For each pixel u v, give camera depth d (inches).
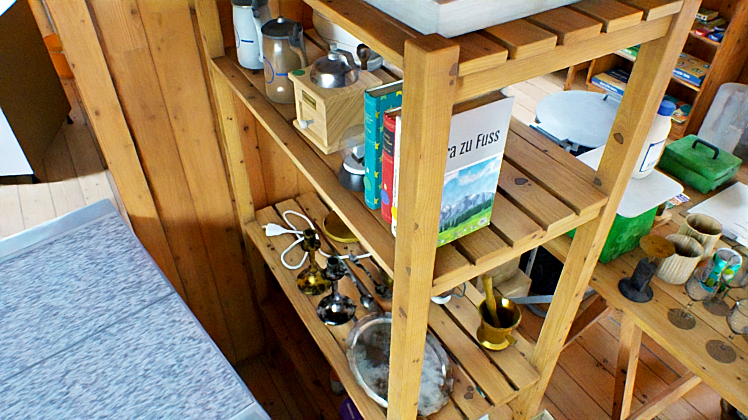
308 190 70.73
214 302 73.39
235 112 54.48
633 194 55.49
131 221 59.44
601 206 35.66
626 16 24.85
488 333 49.33
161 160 57.11
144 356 44.11
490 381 47.93
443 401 45.95
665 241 52.92
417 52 20.29
